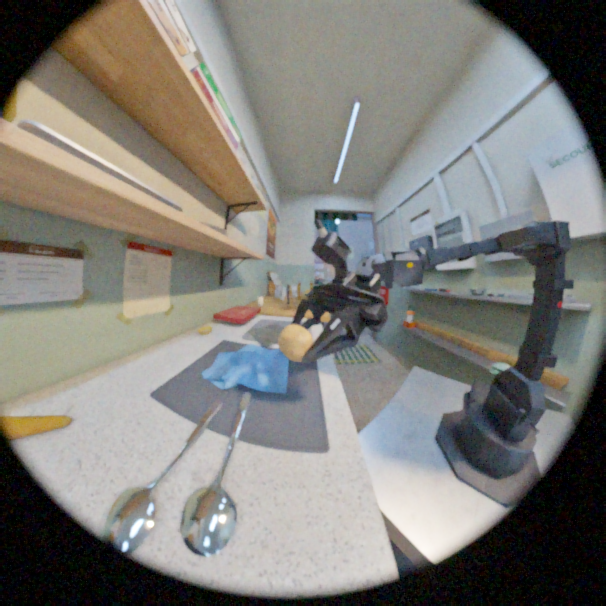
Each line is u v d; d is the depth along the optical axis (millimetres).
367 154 1172
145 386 129
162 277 319
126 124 115
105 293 157
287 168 1587
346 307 155
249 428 115
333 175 1657
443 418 111
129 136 136
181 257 397
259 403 162
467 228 475
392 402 215
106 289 160
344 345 137
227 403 152
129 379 125
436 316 773
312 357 137
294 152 1300
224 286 684
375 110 644
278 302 1110
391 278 199
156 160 233
